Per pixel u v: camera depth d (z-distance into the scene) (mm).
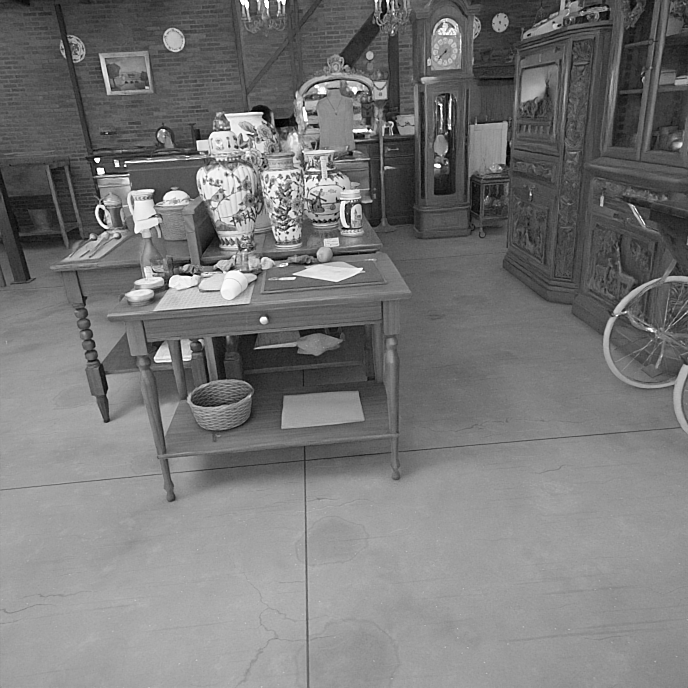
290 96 6823
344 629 1584
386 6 6472
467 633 1550
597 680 1412
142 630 1627
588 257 3503
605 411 2569
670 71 2938
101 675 1508
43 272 5673
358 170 4474
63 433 2688
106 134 6487
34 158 6456
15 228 5233
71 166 6940
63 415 2855
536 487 2101
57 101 6684
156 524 2042
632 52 3235
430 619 1597
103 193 4414
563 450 2308
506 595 1659
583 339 3327
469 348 3308
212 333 1929
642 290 2497
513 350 3244
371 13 6579
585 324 3539
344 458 2347
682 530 1863
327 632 1579
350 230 2600
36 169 6361
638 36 2934
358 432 2135
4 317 4395
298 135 5217
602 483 2102
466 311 3890
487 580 1713
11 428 2767
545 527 1906
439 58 5466
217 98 6779
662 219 2268
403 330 3636
